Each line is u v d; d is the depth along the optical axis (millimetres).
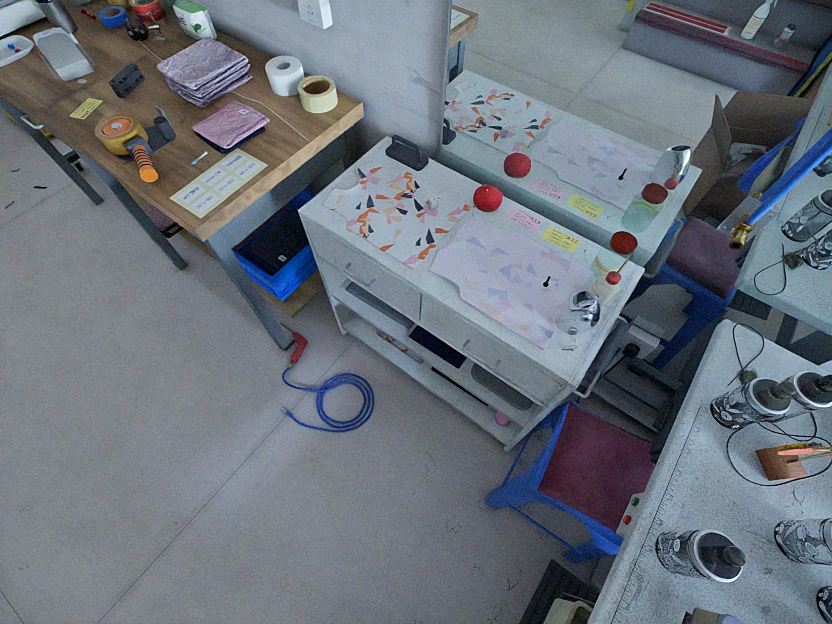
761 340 890
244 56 1208
